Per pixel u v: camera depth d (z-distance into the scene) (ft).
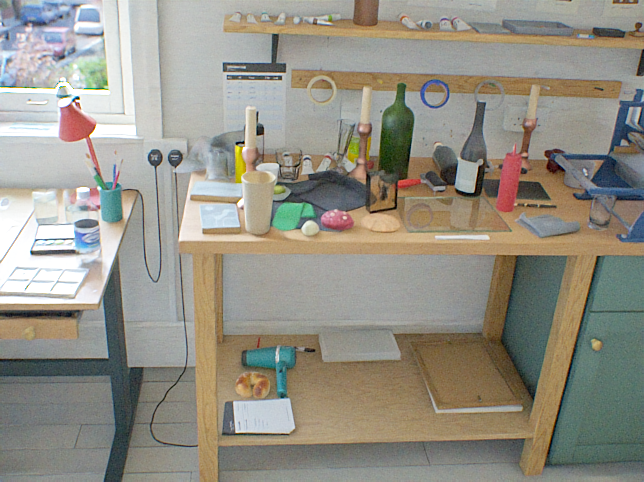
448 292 9.314
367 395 8.096
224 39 7.631
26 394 8.680
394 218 6.610
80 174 8.145
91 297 6.056
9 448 7.848
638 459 7.860
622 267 6.709
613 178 7.384
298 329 9.285
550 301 7.807
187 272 8.830
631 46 7.401
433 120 8.253
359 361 8.671
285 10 7.557
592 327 6.988
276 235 6.270
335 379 8.328
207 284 6.448
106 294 7.138
